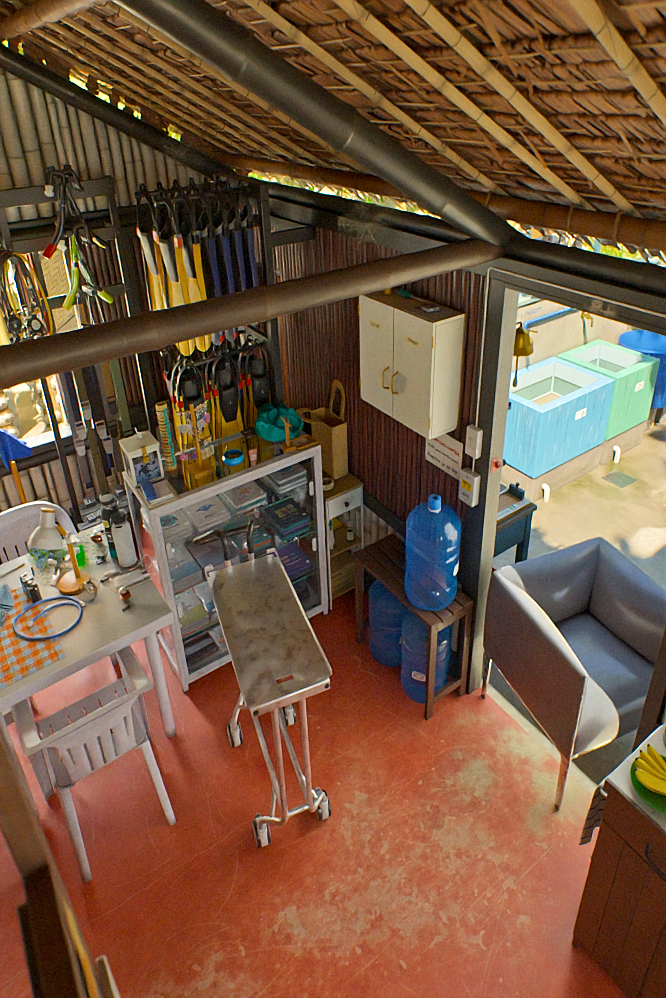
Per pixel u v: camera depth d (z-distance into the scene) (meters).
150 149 4.057
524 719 3.261
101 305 4.315
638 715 2.765
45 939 0.626
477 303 2.585
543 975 2.340
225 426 3.645
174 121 3.976
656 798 1.901
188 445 3.127
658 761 1.947
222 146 4.198
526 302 4.882
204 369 3.691
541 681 2.757
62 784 2.557
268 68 1.619
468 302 2.629
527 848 2.722
